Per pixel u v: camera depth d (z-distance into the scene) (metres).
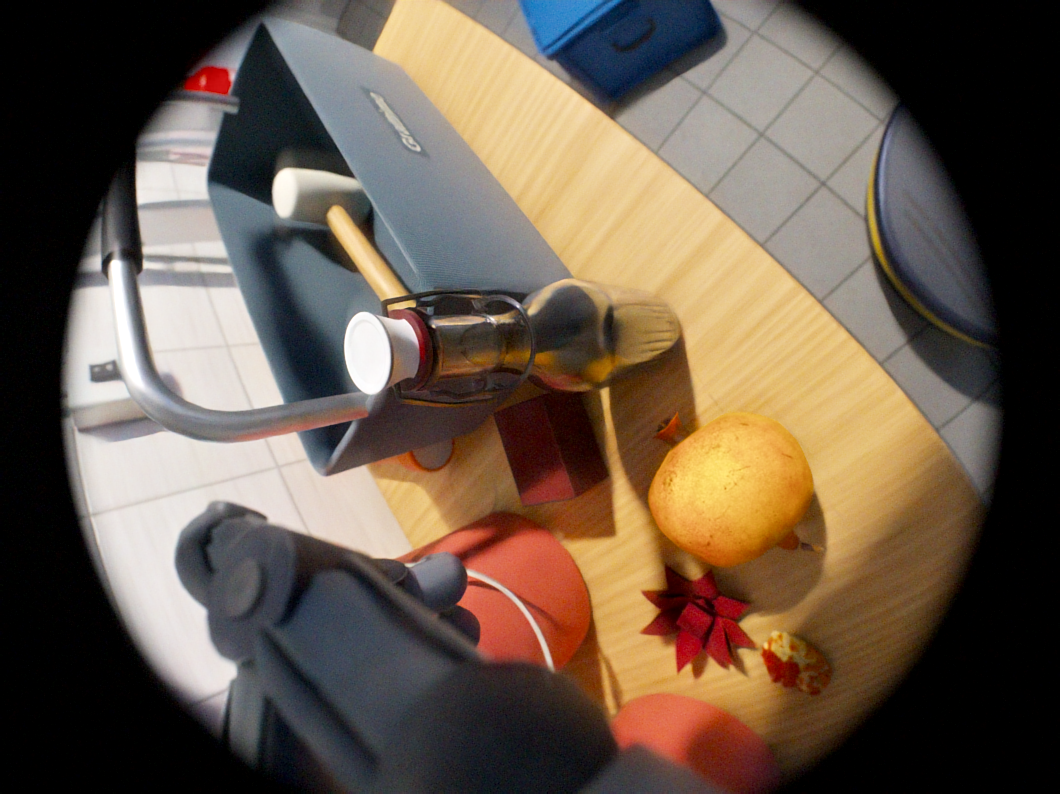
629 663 0.327
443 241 0.210
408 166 0.240
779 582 0.248
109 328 0.427
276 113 0.360
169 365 0.454
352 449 0.261
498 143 0.329
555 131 0.297
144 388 0.157
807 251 0.923
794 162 0.904
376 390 0.118
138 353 0.162
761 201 0.965
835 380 0.216
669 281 0.265
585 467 0.292
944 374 0.785
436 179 0.254
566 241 0.306
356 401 0.225
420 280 0.186
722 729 0.261
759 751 0.250
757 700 0.264
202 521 0.057
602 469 0.307
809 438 0.228
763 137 0.933
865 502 0.214
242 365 0.519
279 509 0.434
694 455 0.199
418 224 0.205
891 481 0.205
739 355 0.246
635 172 0.266
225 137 0.348
